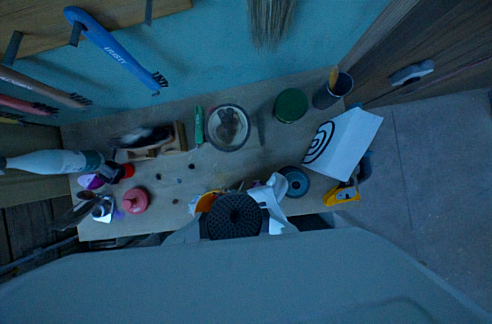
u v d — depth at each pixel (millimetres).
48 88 269
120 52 216
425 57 487
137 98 417
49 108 328
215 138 286
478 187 1144
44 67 262
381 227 1223
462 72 695
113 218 498
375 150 1218
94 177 449
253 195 236
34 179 469
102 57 261
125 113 487
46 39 201
